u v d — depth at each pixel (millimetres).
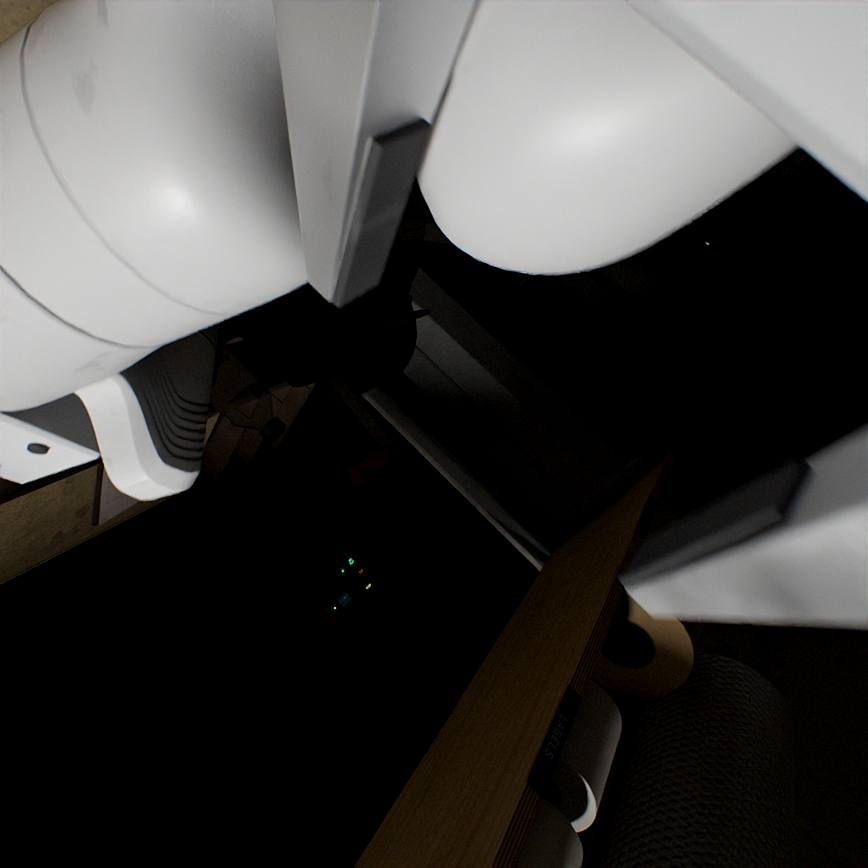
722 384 4180
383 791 4514
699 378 4014
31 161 110
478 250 111
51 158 109
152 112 103
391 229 95
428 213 3451
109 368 159
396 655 5365
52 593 3394
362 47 64
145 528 3728
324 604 5123
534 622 751
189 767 5079
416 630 5631
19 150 110
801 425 4473
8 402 161
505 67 83
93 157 107
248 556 5138
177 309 134
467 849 404
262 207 117
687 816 707
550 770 433
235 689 5073
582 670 516
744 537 73
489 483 1085
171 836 5939
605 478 2778
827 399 4462
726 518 78
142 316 134
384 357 865
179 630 4884
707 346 4638
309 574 4727
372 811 4723
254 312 907
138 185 109
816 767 1887
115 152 106
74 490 1107
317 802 5089
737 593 77
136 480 189
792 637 2517
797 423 4527
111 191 110
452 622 6192
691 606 85
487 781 469
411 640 5487
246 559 5168
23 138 109
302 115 78
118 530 3442
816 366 5371
